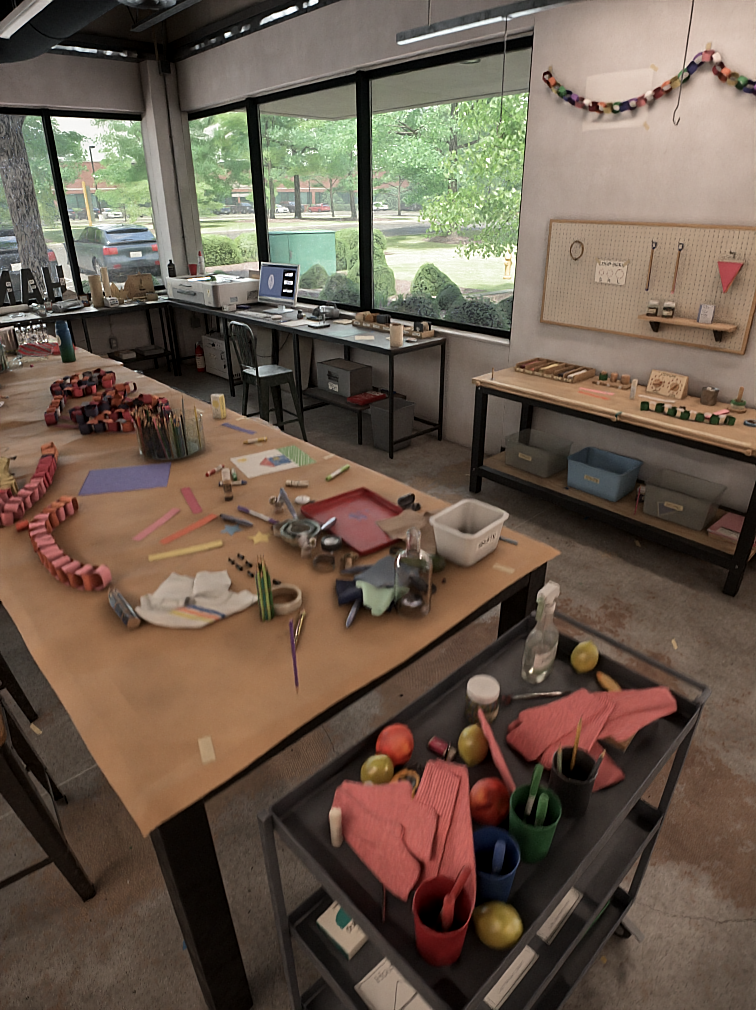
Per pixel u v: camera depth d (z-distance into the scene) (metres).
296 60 4.916
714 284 3.173
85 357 3.995
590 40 3.236
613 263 3.536
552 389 3.572
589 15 3.194
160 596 1.509
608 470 3.797
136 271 16.559
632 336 3.596
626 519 3.361
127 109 6.229
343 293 9.509
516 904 0.925
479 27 3.677
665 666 1.352
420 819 0.935
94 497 2.055
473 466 4.057
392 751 1.130
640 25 3.032
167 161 6.501
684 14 2.873
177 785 1.027
